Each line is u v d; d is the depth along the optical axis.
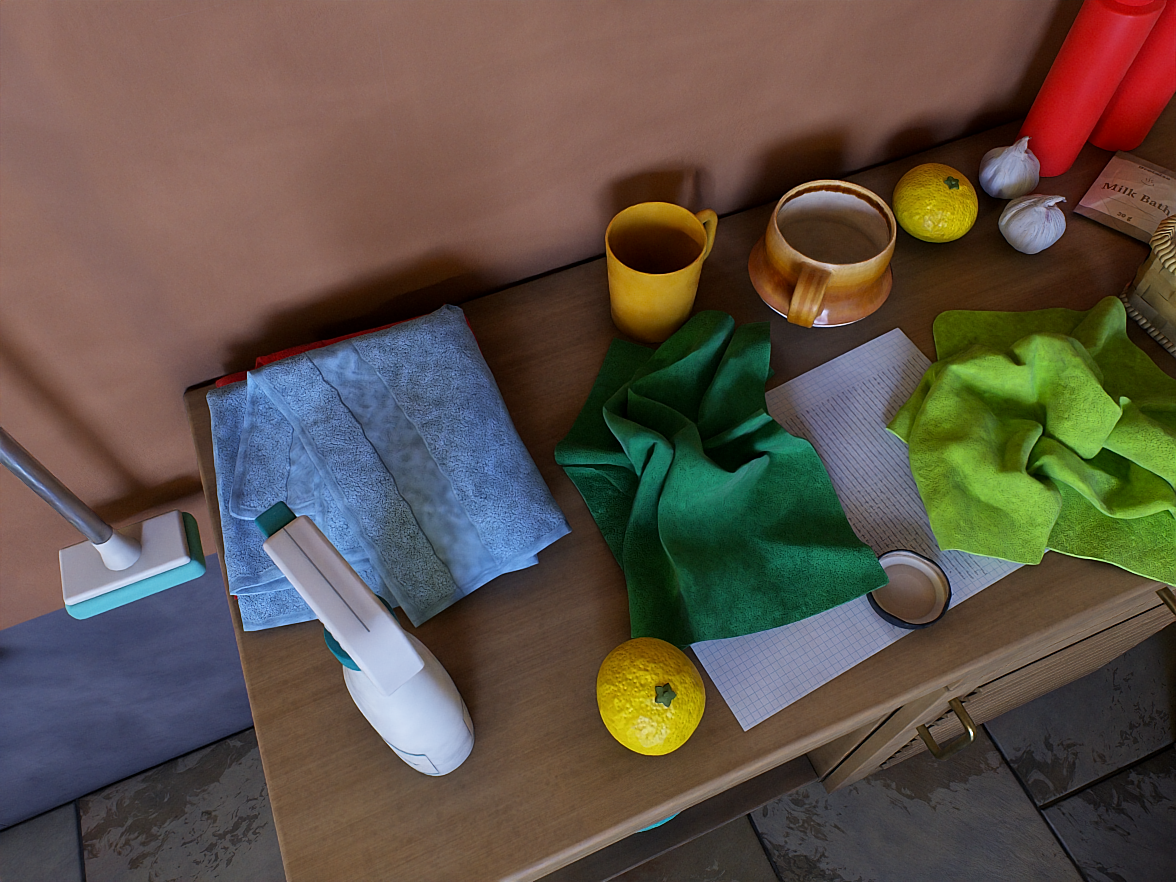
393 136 0.604
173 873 1.219
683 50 0.644
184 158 0.558
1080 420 0.633
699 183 0.764
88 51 0.487
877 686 0.576
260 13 0.506
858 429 0.679
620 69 0.635
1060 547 0.622
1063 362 0.642
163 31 0.494
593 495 0.650
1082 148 0.841
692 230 0.691
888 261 0.684
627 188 0.733
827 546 0.616
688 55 0.650
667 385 0.674
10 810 1.219
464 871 0.523
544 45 0.595
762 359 0.683
